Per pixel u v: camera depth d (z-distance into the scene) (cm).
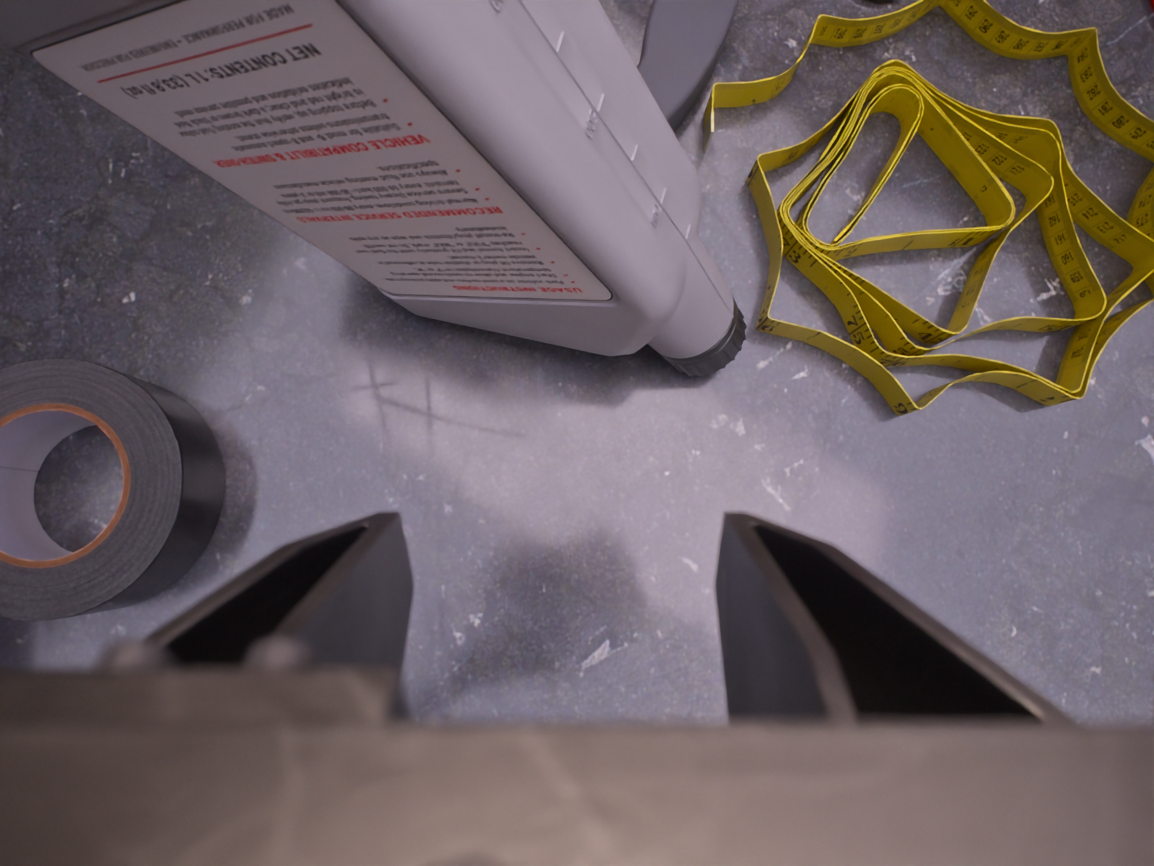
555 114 18.8
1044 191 35.5
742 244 36.2
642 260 23.6
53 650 32.6
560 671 33.3
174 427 30.4
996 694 7.1
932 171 37.0
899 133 37.2
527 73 17.7
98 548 29.5
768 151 36.8
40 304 34.5
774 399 35.2
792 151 35.3
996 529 34.9
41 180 35.2
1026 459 35.4
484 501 34.1
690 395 35.1
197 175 35.5
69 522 33.3
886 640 8.1
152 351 34.4
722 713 33.3
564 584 33.8
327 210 24.6
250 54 17.0
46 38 18.8
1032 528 34.9
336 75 16.9
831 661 6.0
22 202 35.0
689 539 34.3
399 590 9.9
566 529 34.1
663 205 24.3
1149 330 36.4
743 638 8.6
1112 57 38.2
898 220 36.6
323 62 16.6
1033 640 34.3
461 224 22.8
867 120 37.2
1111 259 36.8
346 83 17.1
